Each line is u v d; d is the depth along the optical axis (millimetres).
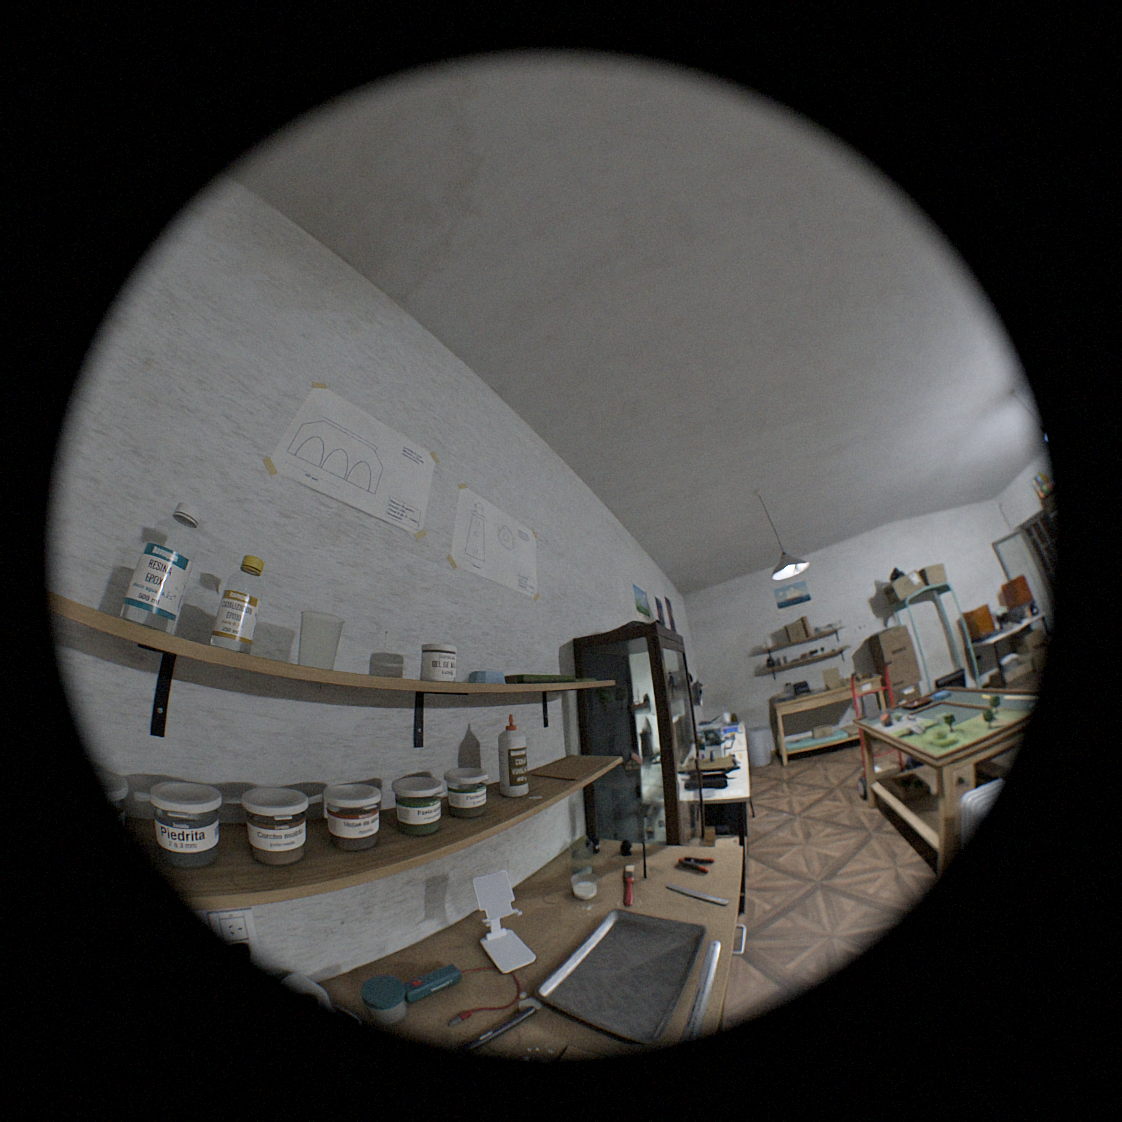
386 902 308
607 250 763
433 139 358
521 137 393
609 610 1713
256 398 413
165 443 249
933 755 521
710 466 1916
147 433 217
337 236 557
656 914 378
